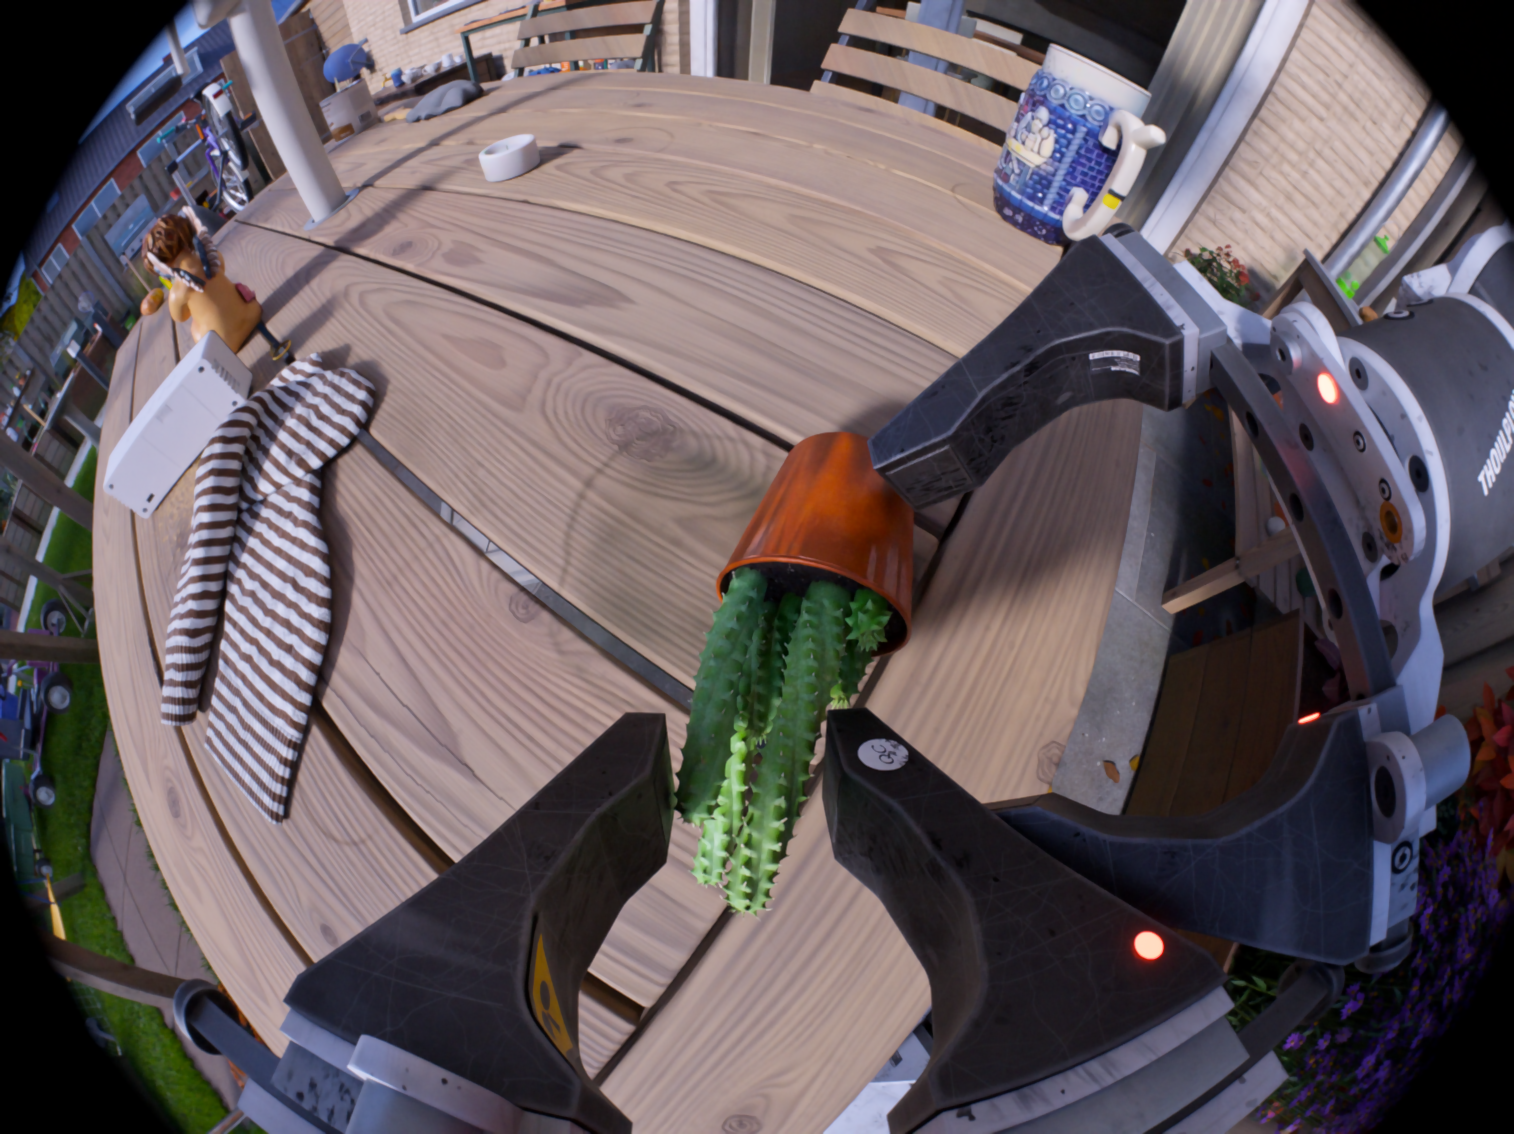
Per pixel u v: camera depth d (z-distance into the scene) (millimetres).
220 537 128
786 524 114
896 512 122
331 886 106
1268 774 53
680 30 1257
